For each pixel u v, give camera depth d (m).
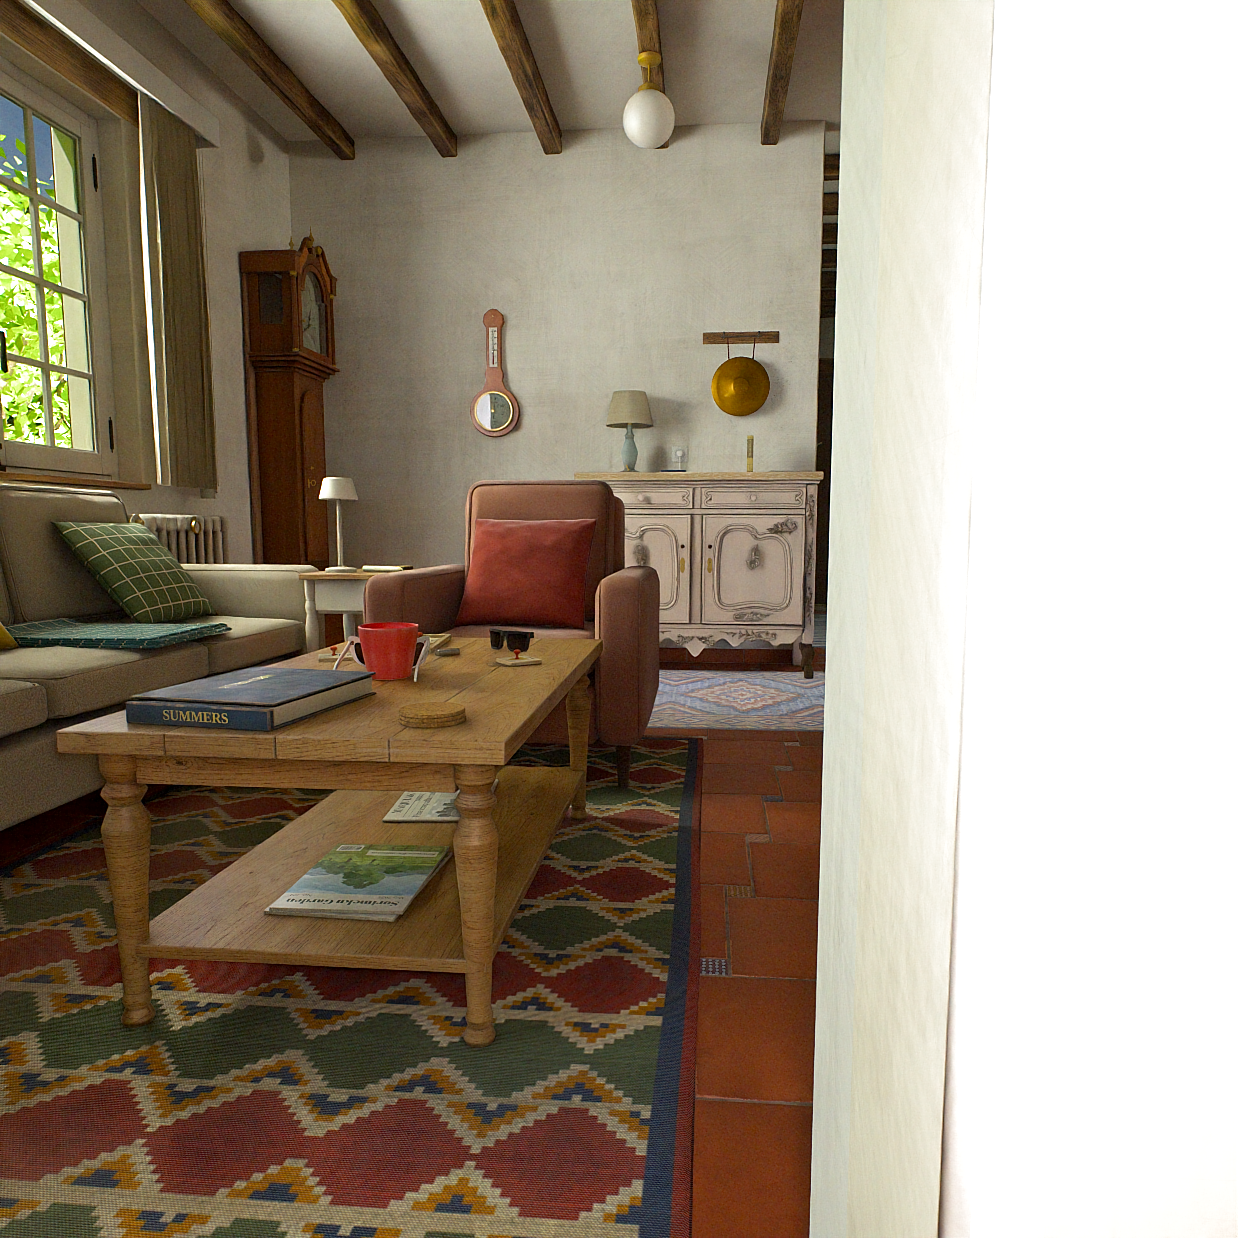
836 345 0.511
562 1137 1.043
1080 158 0.228
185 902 1.401
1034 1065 0.256
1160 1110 0.254
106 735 1.184
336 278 4.669
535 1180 0.974
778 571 4.240
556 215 4.648
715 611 4.283
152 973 1.426
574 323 4.701
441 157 4.669
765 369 4.637
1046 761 0.246
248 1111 1.088
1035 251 0.231
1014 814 0.248
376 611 2.403
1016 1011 0.255
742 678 4.288
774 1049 1.230
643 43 3.576
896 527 0.343
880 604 0.373
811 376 4.619
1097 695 0.243
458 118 4.468
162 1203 0.940
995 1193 0.261
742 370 4.571
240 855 1.943
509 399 4.732
